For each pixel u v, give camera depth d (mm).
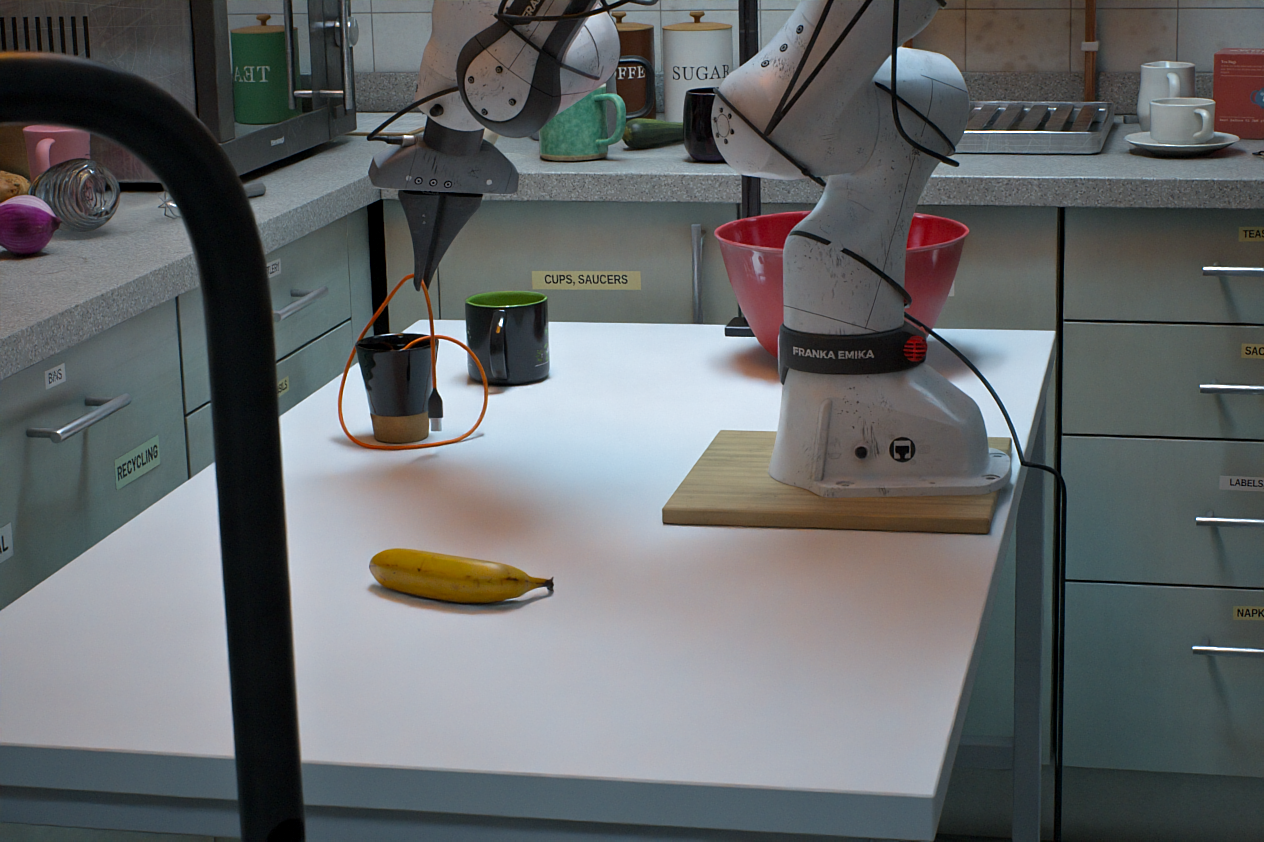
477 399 2776
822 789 1669
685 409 2706
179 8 3091
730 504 2285
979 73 3683
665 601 2065
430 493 2405
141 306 2602
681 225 3244
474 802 1723
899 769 1698
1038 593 3085
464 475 2466
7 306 2458
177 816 1785
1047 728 3291
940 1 2206
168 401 2739
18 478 2407
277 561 1110
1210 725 3239
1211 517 3138
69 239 2832
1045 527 3228
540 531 2271
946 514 2235
